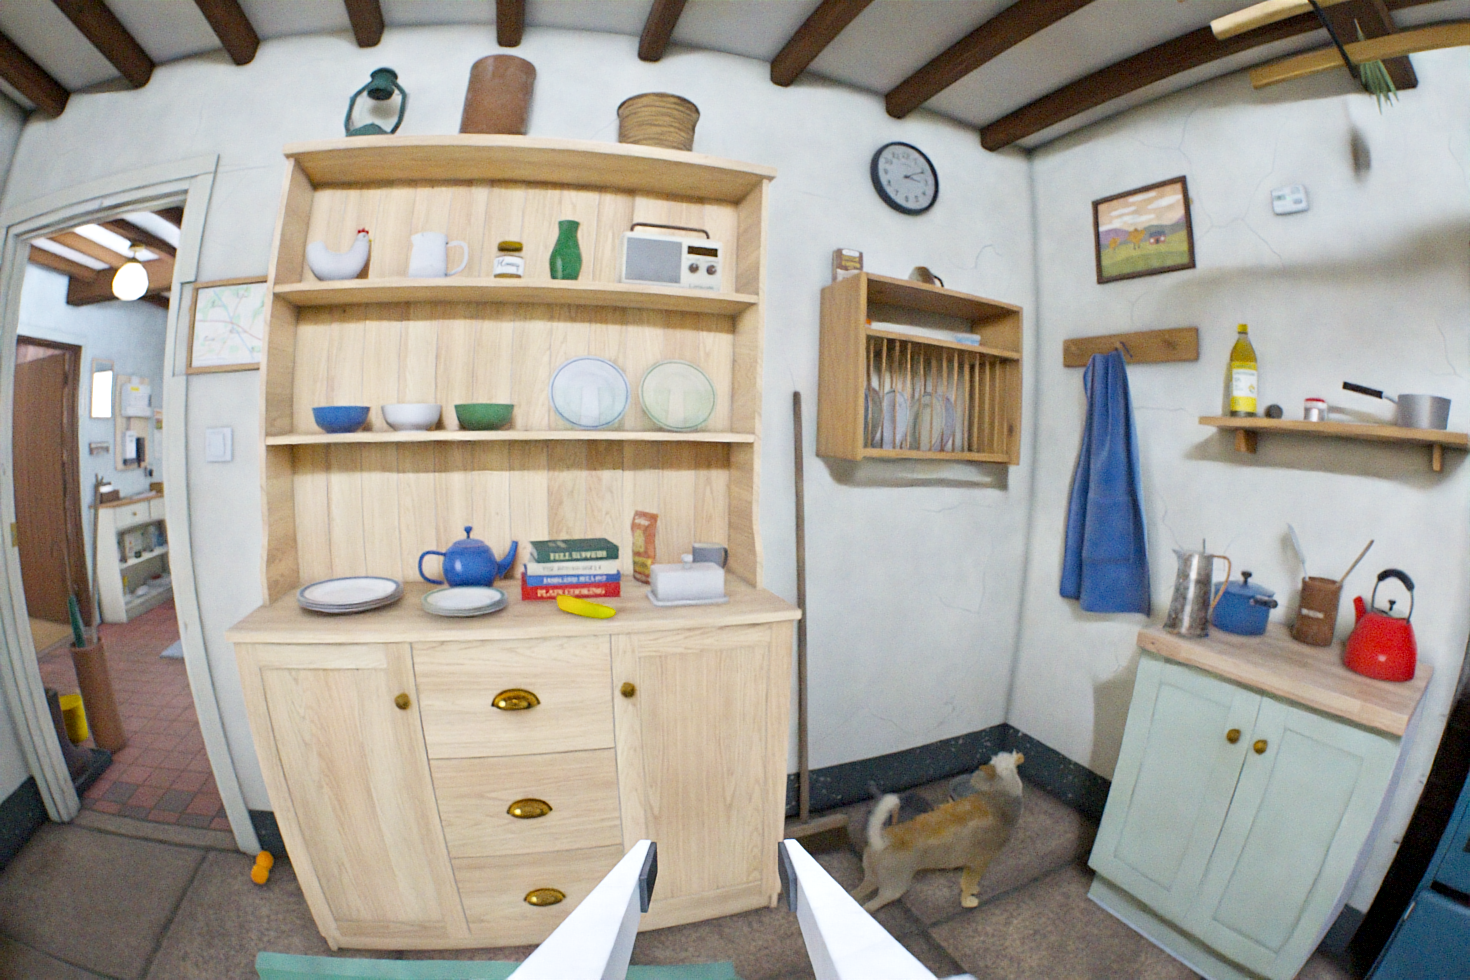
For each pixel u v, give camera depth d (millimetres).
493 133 1151
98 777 1225
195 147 981
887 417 1764
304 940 1018
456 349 1376
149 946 722
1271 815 897
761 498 1758
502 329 1413
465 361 1389
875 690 1999
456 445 1408
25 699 866
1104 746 1796
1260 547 1305
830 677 1920
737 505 1634
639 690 1246
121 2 503
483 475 1443
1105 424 1711
